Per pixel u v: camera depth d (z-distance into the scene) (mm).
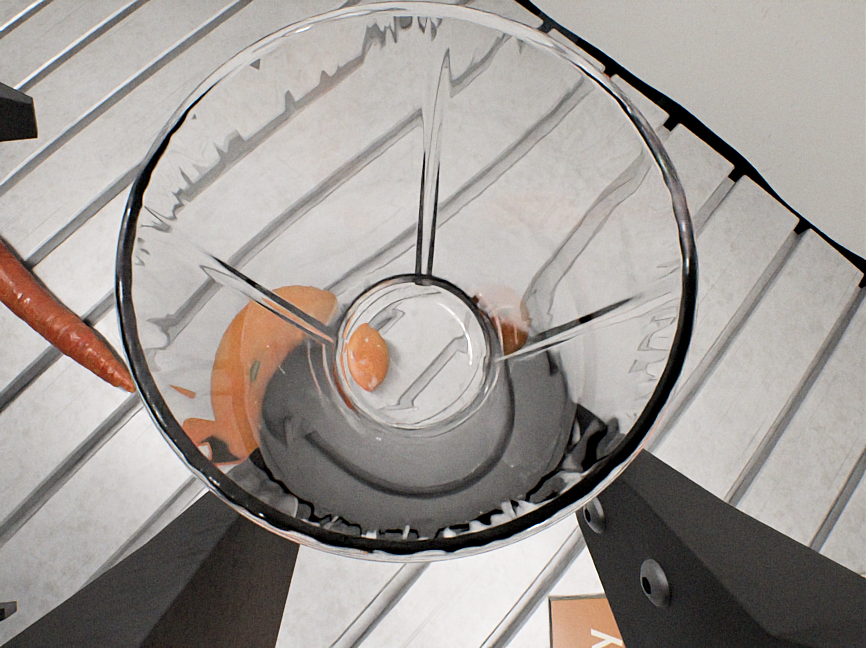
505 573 284
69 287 315
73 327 289
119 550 277
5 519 276
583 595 283
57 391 297
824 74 286
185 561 63
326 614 273
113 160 340
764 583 52
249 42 372
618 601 79
